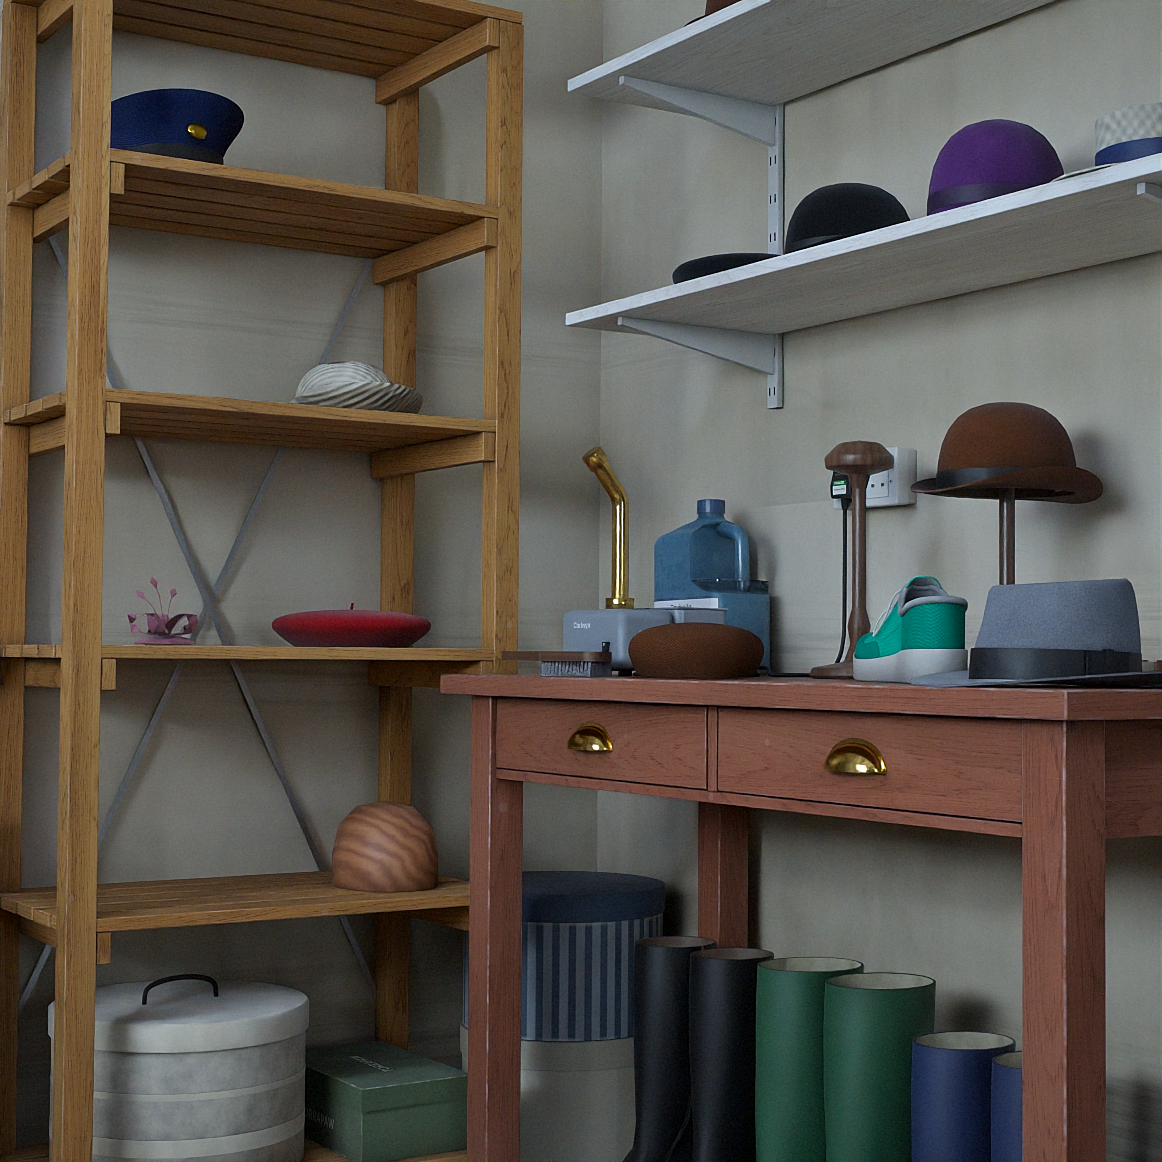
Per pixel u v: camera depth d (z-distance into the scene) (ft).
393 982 10.904
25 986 9.966
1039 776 6.466
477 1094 9.552
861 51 9.544
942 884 9.324
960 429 8.103
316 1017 10.837
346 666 11.000
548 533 11.755
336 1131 9.808
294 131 10.924
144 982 10.209
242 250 10.733
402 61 10.846
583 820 11.829
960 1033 8.322
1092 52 8.668
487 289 10.139
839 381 10.073
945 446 8.156
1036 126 8.944
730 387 10.864
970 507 9.236
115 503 10.299
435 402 11.361
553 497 11.782
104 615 10.249
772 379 10.462
